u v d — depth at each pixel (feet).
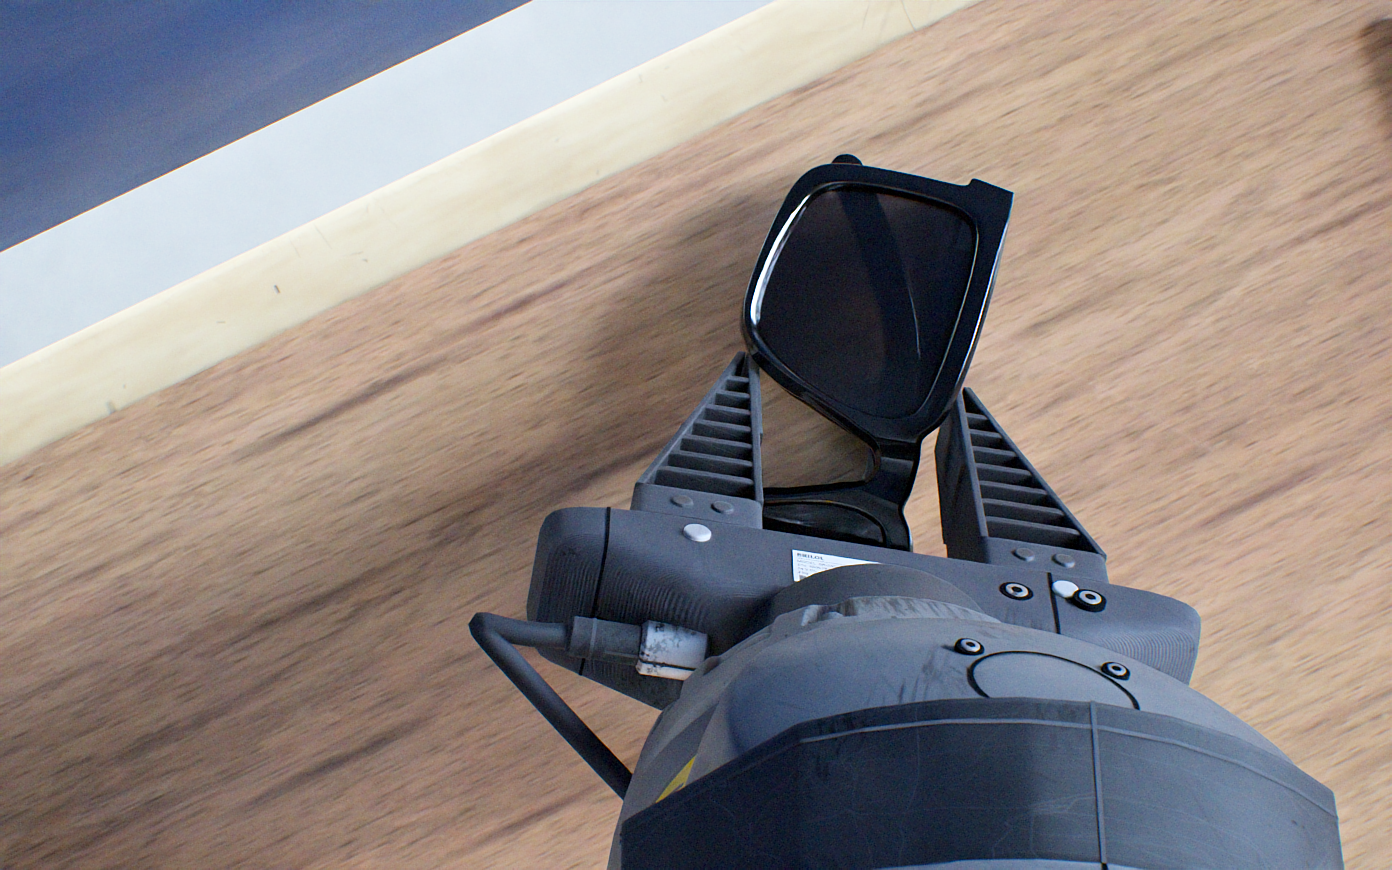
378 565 2.778
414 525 2.780
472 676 2.773
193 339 2.792
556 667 2.774
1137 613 2.423
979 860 1.654
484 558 2.779
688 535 2.403
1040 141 2.803
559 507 2.782
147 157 2.608
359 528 2.779
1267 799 1.727
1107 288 2.796
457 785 2.767
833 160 2.767
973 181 2.751
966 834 1.664
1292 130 2.805
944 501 2.676
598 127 2.805
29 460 2.781
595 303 2.792
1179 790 1.697
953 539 2.625
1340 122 2.806
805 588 2.338
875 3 2.813
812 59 2.810
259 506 2.780
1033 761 1.687
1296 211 2.801
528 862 2.764
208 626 2.774
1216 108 2.805
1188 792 1.699
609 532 2.396
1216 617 2.780
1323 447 2.789
